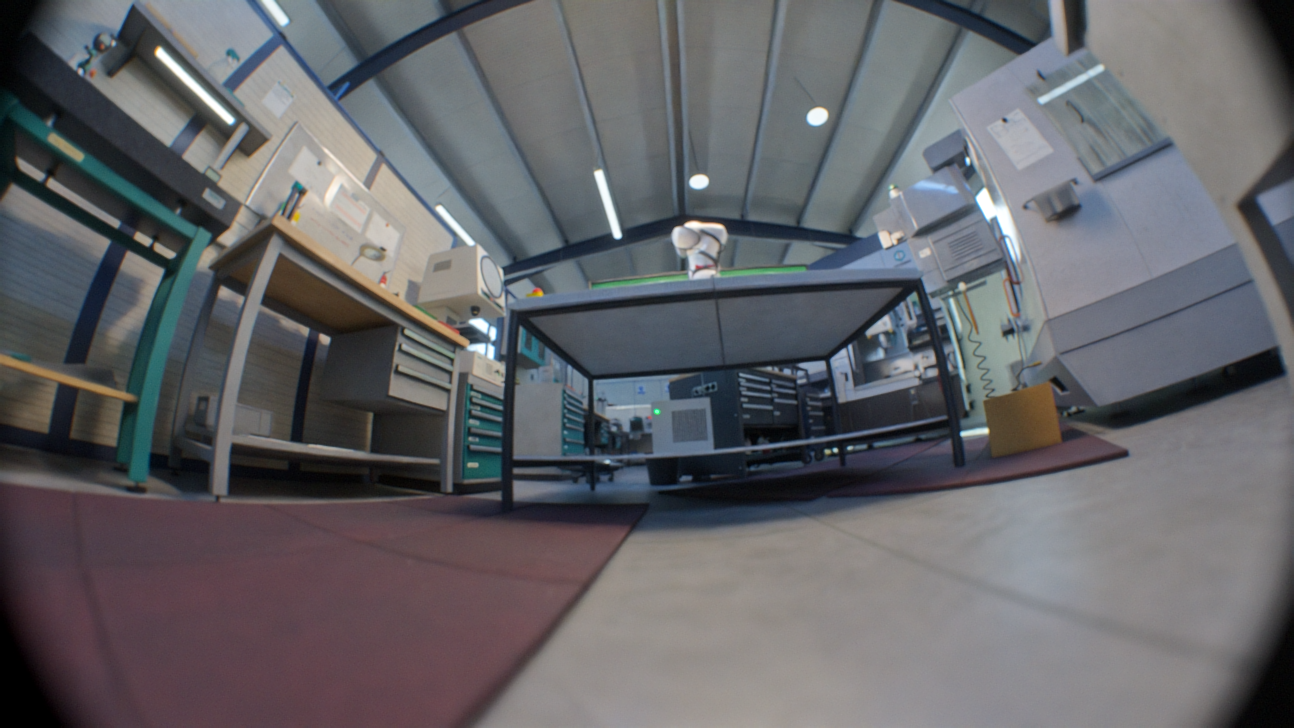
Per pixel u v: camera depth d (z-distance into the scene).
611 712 0.178
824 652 0.226
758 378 2.742
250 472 0.883
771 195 6.085
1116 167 0.479
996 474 0.647
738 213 6.792
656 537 0.826
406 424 1.761
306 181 1.226
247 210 0.898
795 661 0.224
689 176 6.018
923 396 3.019
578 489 2.335
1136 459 0.275
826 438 1.098
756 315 1.570
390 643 0.200
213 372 0.765
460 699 0.152
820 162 5.014
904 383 3.212
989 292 3.925
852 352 3.773
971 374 4.486
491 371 2.118
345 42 2.028
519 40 3.037
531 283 7.833
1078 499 0.294
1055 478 0.446
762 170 5.527
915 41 2.530
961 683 0.117
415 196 2.245
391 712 0.116
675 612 0.374
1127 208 0.475
